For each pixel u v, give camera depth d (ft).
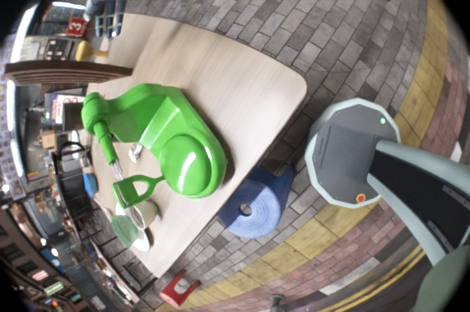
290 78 0.626
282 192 1.977
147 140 0.803
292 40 2.565
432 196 0.496
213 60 0.742
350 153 1.927
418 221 0.582
